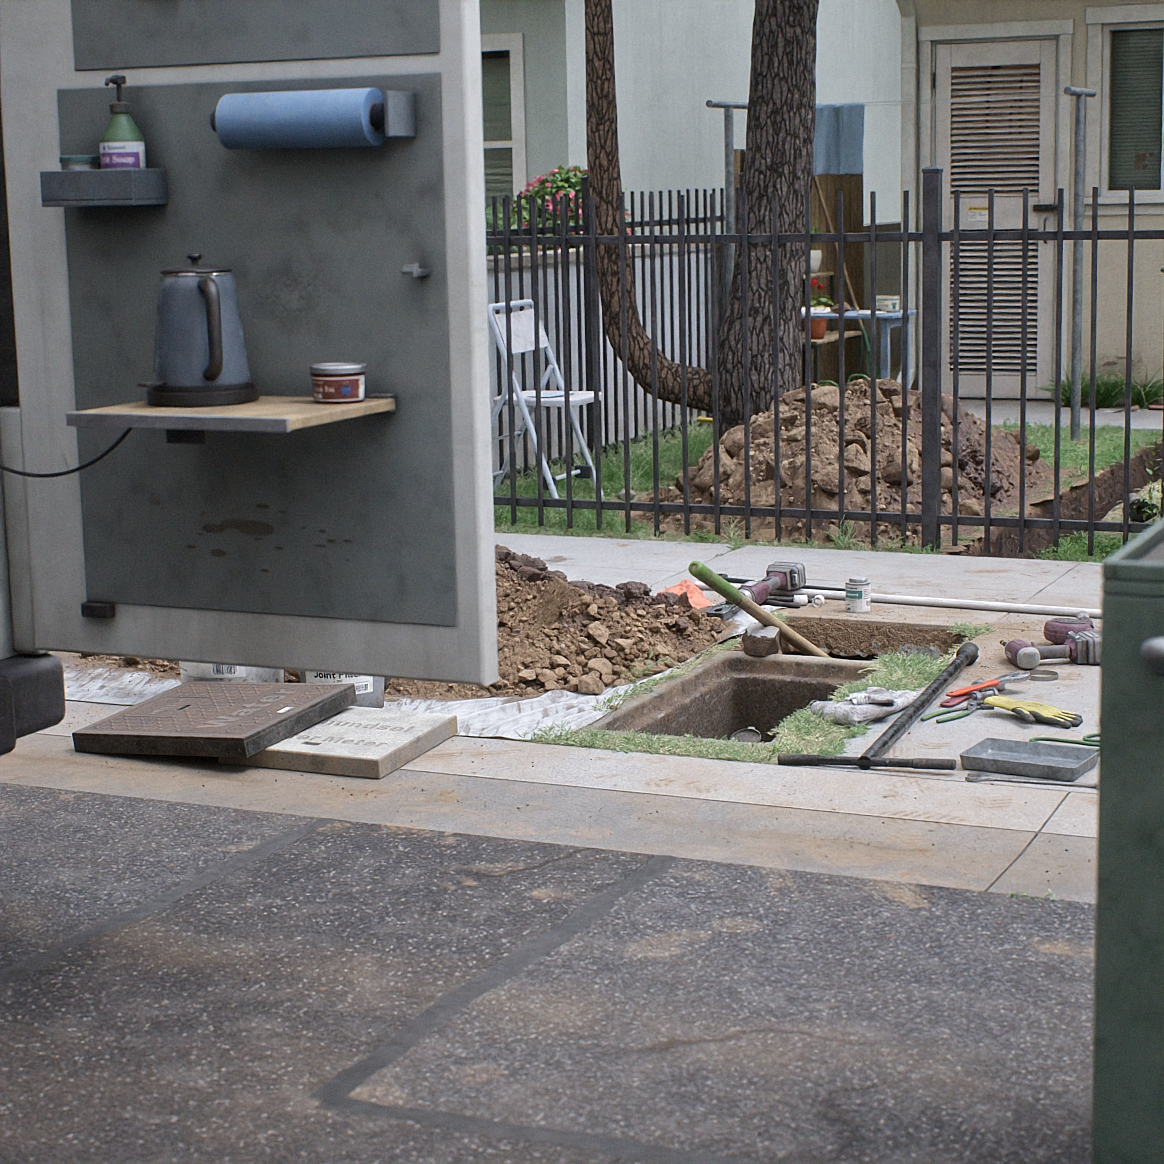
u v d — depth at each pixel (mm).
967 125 13125
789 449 8692
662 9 16096
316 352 3844
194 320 3697
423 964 3963
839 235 8090
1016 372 13248
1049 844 4591
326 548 3898
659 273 12120
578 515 8848
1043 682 5969
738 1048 3550
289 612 3951
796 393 9403
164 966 3981
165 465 4008
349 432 3842
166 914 4266
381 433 3817
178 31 3854
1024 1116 3272
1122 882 2486
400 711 5580
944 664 6153
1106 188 12876
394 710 5591
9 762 5439
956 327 7969
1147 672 2437
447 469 3776
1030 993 3760
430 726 5440
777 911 4207
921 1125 3249
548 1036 3617
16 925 4221
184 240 3917
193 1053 3578
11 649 4295
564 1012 3720
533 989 3829
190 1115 3339
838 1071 3451
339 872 4503
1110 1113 2534
